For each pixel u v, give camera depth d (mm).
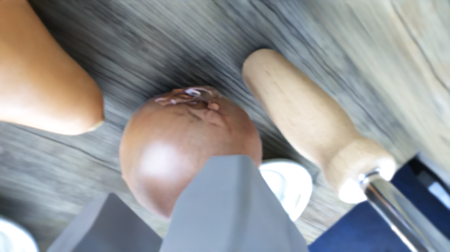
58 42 172
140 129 166
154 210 172
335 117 156
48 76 141
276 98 178
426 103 179
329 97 167
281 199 300
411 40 128
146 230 169
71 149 210
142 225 168
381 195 133
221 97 176
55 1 161
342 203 363
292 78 180
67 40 173
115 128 213
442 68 144
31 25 132
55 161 211
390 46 148
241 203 105
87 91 165
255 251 99
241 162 125
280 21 210
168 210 167
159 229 283
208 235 97
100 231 139
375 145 142
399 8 117
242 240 94
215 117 165
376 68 204
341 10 162
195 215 108
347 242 515
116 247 143
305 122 160
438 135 221
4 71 122
